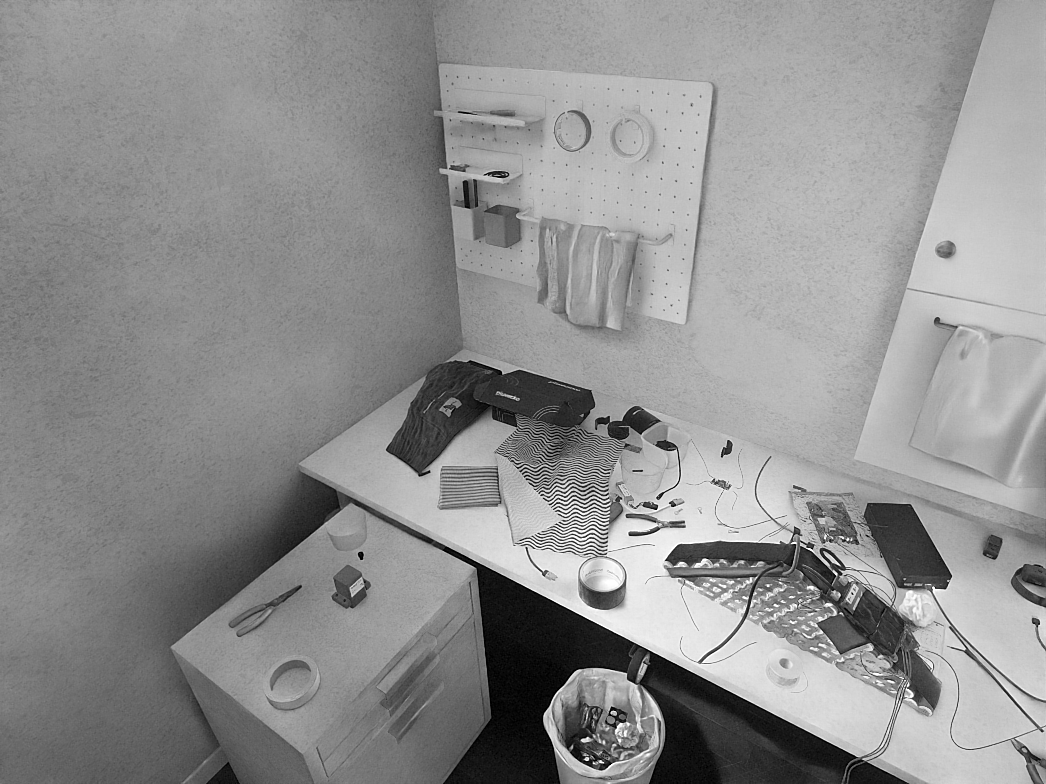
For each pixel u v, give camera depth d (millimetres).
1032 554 1421
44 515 1259
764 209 1466
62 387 1220
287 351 1624
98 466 1318
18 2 1010
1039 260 1214
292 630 1393
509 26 1598
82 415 1264
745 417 1744
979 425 1369
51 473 1247
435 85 1778
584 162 1634
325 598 1459
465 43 1686
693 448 1752
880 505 1500
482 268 1987
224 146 1343
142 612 1497
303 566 1537
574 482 1552
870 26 1208
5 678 1286
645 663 1283
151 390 1363
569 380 2031
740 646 1259
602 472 1572
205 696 1403
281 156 1456
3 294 1102
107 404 1297
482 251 1955
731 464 1694
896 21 1184
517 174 1746
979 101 1155
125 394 1321
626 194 1612
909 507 1492
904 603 1275
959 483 1489
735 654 1246
